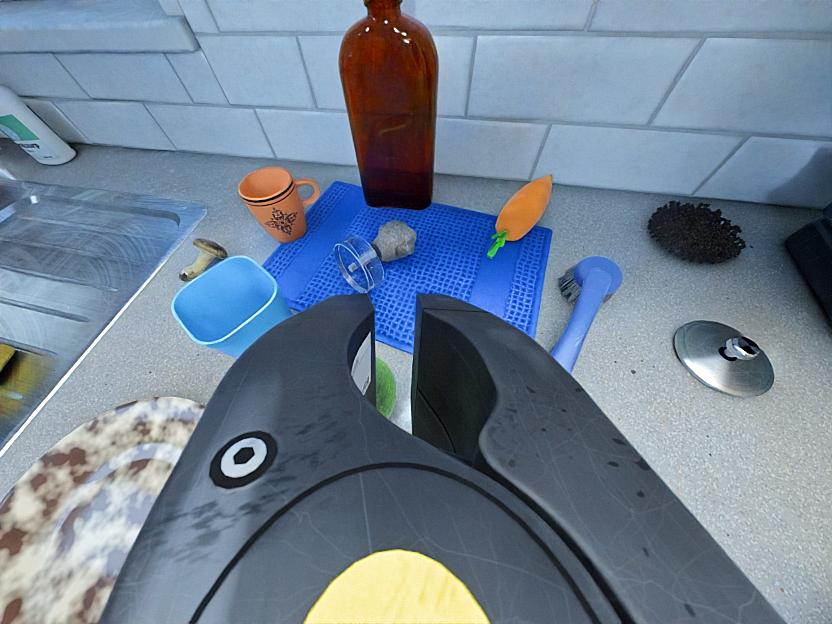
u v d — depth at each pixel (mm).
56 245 385
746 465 204
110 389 266
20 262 375
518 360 58
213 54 344
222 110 406
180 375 269
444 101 329
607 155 336
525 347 63
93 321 316
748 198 337
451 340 76
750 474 201
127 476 221
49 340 306
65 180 467
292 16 295
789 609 165
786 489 195
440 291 298
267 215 303
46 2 428
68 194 440
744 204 341
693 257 292
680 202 350
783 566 175
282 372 53
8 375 286
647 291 286
